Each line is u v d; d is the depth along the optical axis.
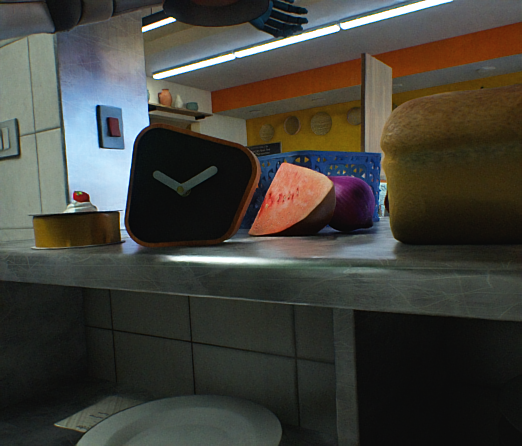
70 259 0.503
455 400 0.580
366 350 0.376
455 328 0.573
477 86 7.155
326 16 5.393
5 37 0.647
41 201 1.023
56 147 0.979
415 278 0.304
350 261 0.332
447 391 0.579
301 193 0.575
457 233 0.380
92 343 0.965
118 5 0.874
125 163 1.065
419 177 0.374
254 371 0.745
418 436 0.483
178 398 0.773
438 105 0.367
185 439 0.671
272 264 0.364
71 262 0.501
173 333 0.836
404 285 0.308
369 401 0.380
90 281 0.486
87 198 0.803
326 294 0.339
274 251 0.410
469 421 0.573
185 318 0.817
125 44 1.069
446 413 0.574
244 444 0.637
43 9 0.717
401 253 0.346
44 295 0.898
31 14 0.678
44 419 0.775
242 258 0.384
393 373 0.425
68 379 0.937
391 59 6.811
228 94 8.433
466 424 0.575
